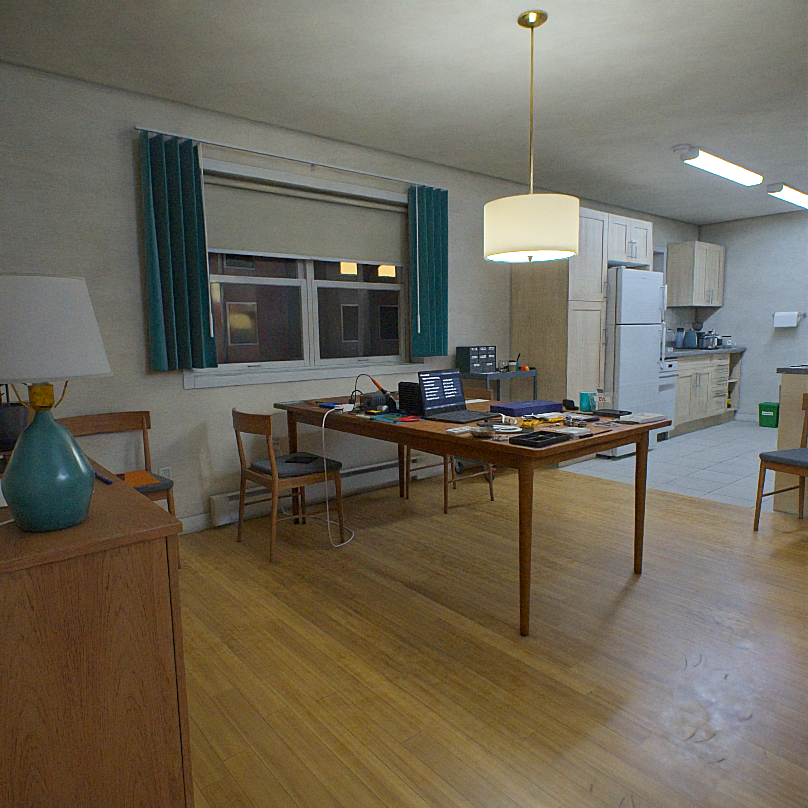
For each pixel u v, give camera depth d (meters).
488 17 2.383
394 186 4.199
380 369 4.250
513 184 5.018
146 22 2.374
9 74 2.711
